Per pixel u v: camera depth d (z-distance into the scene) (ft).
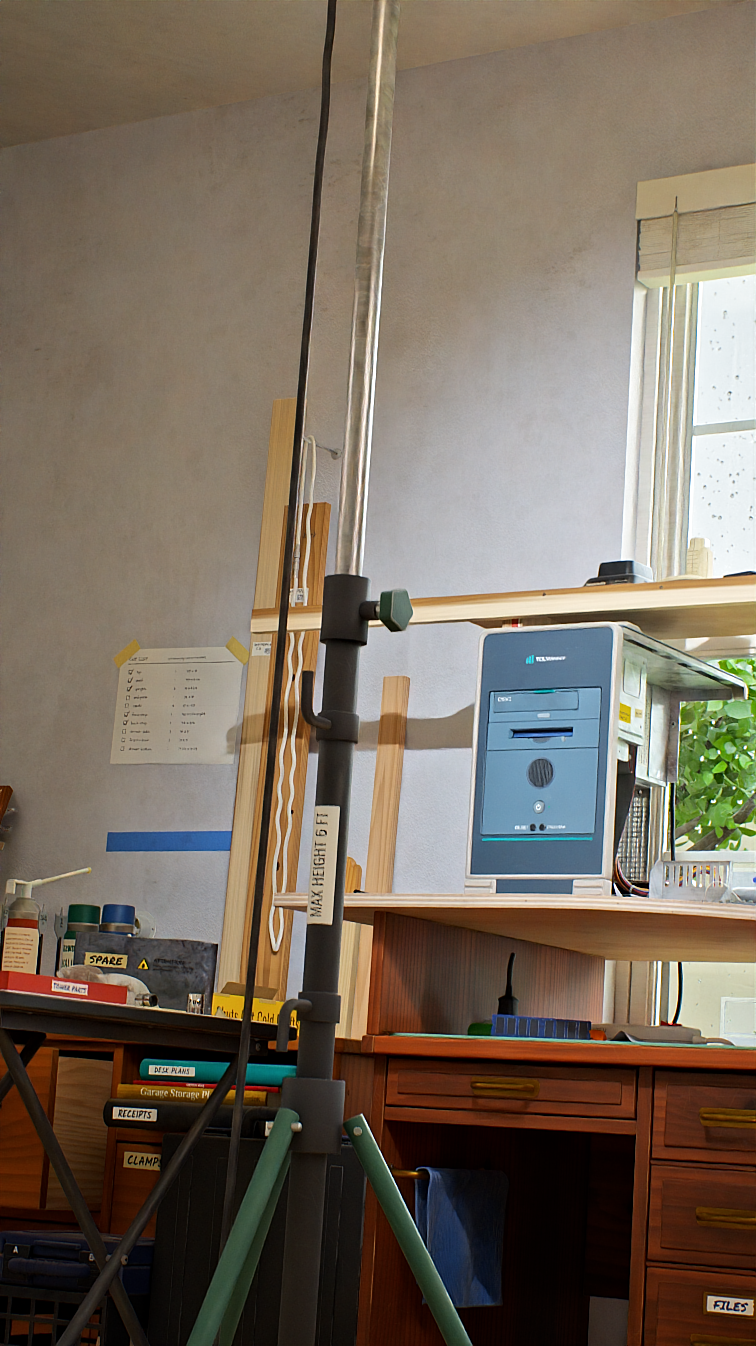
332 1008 6.949
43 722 15.689
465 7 14.278
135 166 16.144
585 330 14.142
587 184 14.315
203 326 15.603
